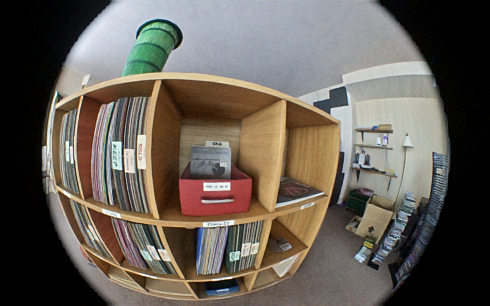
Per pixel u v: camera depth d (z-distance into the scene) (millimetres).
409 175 550
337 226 1100
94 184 146
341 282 308
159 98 214
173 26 198
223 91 291
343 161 1717
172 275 252
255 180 456
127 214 186
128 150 198
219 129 619
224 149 537
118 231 182
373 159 1354
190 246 470
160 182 272
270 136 370
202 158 498
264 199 383
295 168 710
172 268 259
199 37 1023
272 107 360
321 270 524
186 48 1216
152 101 196
